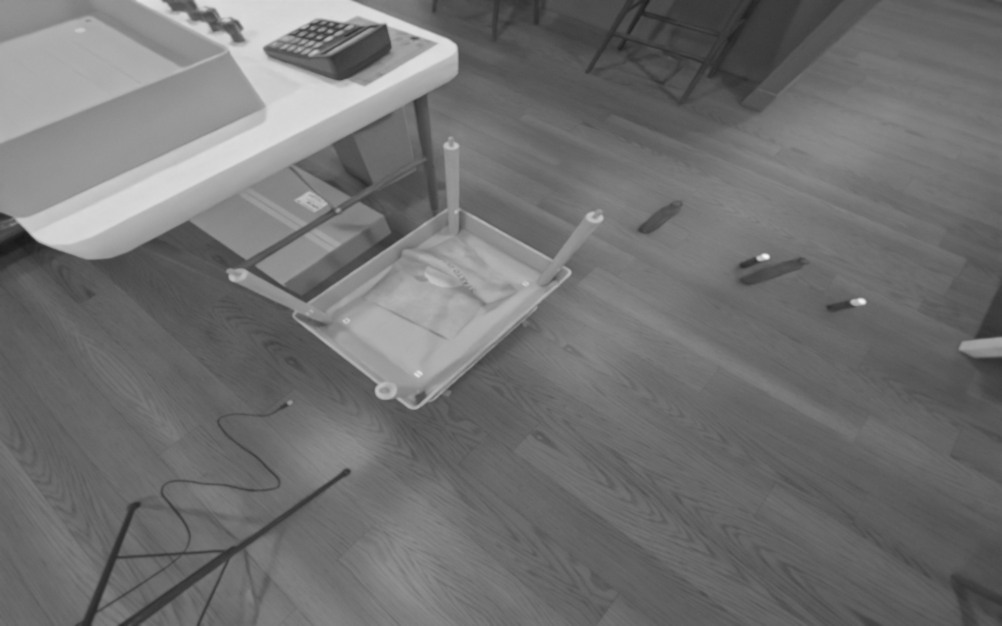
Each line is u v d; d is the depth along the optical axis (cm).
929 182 131.2
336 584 76.3
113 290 109.5
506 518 81.9
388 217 123.0
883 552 79.1
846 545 79.6
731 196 127.8
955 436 90.3
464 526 81.2
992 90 157.0
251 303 107.5
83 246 33.6
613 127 145.1
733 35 140.5
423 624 73.2
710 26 153.0
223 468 86.6
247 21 50.7
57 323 104.3
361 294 68.8
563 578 76.8
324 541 79.8
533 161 135.9
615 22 139.9
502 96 154.4
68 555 78.5
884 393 95.3
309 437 89.9
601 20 176.7
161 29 41.5
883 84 158.9
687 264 114.3
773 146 140.0
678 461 87.5
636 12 165.0
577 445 89.2
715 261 114.9
